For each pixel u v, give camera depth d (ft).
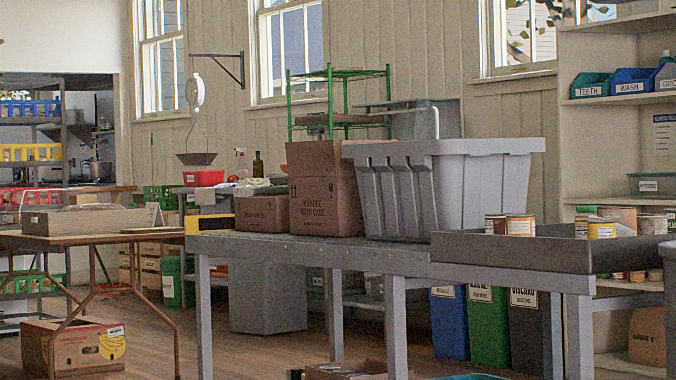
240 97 32.813
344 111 28.038
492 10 23.919
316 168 13.732
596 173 19.949
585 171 19.835
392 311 11.583
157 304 32.328
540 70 22.788
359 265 12.036
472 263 10.508
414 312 26.178
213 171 30.321
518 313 20.208
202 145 34.911
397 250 11.481
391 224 12.433
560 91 19.582
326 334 25.500
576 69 19.744
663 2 19.990
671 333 8.846
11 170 55.253
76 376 21.312
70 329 21.327
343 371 14.182
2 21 37.390
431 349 23.145
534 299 19.847
